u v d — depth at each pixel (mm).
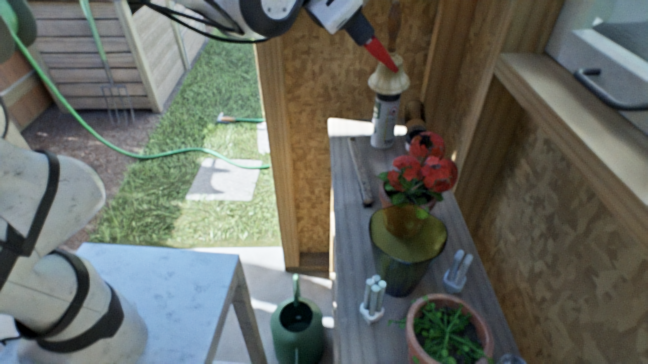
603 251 542
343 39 1141
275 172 1384
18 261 451
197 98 3166
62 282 526
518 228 769
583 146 454
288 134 1293
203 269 827
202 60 3768
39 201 461
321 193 1581
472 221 960
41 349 601
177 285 797
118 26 2557
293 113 1315
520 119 753
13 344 707
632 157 427
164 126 2835
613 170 411
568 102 524
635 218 383
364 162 990
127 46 2649
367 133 1095
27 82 2797
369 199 836
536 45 647
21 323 565
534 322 718
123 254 862
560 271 638
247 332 1045
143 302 767
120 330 641
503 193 829
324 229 1739
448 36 1011
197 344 699
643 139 454
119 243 1969
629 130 469
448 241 782
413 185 677
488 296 683
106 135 2754
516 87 605
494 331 633
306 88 1250
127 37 2584
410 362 572
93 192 520
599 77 526
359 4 529
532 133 714
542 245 687
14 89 2680
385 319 651
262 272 1812
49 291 502
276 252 1903
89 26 2557
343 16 534
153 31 2934
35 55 2670
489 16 889
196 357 681
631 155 430
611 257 527
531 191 720
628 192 391
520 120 756
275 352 1455
